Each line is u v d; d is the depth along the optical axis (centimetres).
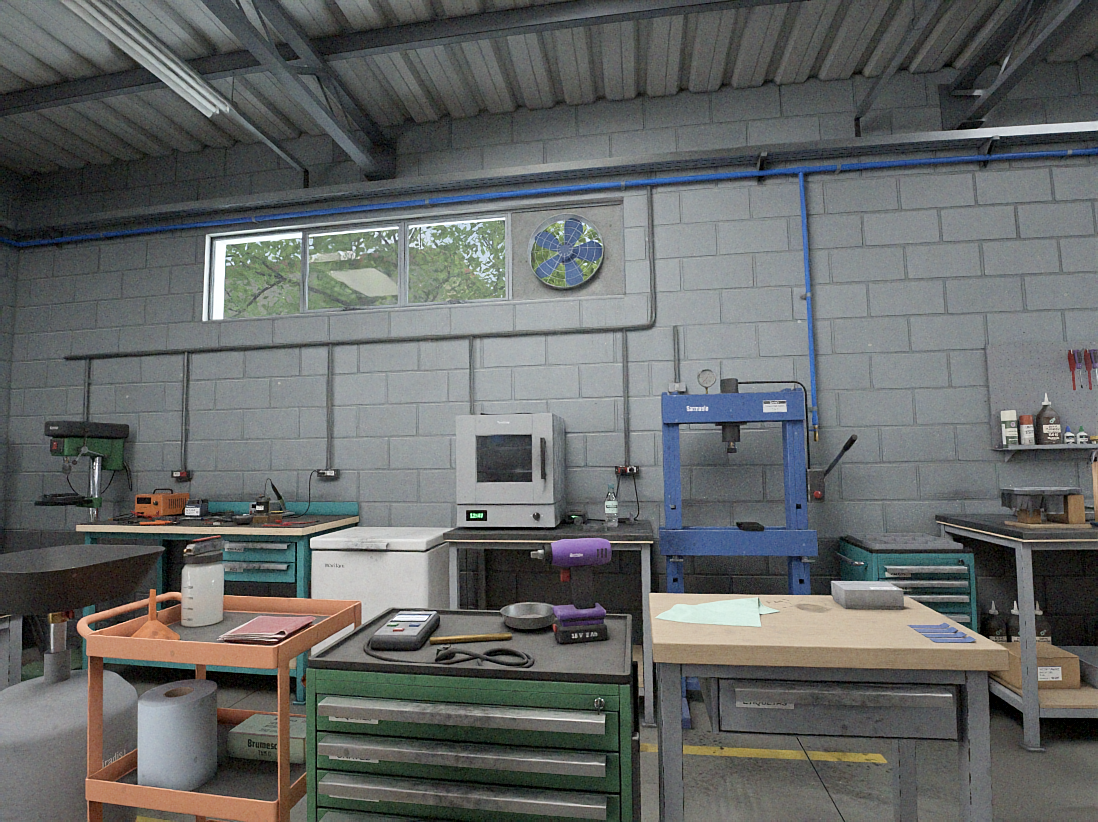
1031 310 293.3
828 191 313.7
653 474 318.1
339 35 277.4
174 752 127.7
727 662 106.0
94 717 128.7
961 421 294.8
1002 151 300.5
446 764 108.1
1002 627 271.5
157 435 370.0
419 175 353.5
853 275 308.6
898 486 297.6
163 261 378.6
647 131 332.4
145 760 127.0
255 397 360.4
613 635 135.0
